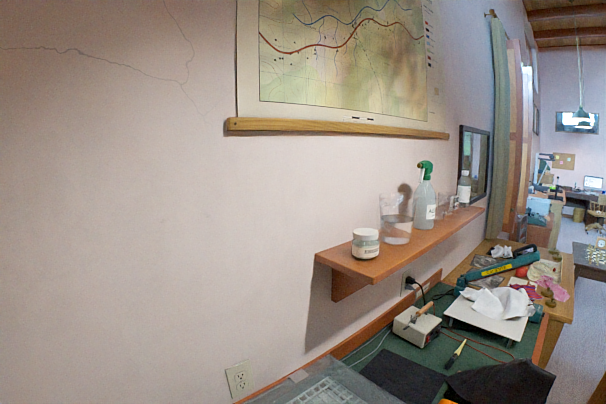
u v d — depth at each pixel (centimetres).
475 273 112.9
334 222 77.0
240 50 50.9
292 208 66.5
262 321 65.5
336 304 83.6
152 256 46.6
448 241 141.3
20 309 31.0
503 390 55.8
